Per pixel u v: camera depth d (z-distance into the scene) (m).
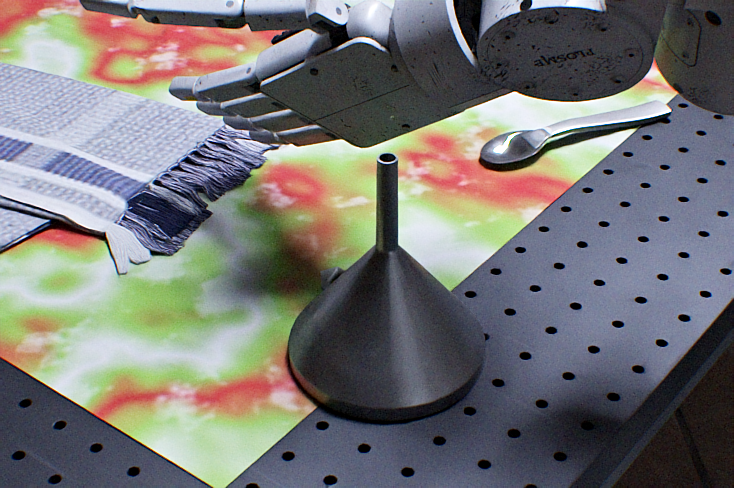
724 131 0.825
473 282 0.701
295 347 0.638
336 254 0.723
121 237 0.733
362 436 0.607
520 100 0.860
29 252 0.729
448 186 0.777
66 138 0.817
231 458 0.595
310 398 0.627
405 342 0.610
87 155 0.798
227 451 0.599
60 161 0.787
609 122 0.818
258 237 0.737
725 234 0.734
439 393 0.614
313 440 0.605
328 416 0.618
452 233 0.737
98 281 0.706
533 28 0.540
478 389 0.632
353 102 0.660
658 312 0.678
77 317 0.681
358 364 0.611
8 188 0.764
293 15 0.604
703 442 1.719
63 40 0.941
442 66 0.588
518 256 0.720
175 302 0.690
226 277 0.707
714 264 0.711
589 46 0.547
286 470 0.590
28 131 0.817
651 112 0.834
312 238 0.735
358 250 0.725
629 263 0.713
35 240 0.738
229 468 0.590
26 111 0.847
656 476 1.670
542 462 0.591
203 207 0.759
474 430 0.609
